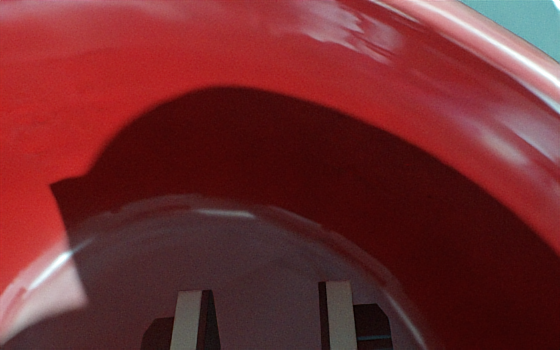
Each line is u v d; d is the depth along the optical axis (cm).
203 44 19.7
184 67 21.5
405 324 27.7
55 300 29.5
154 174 27.4
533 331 23.6
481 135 17.2
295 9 15.3
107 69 21.9
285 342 28.5
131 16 18.6
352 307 19.4
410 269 26.7
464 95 15.4
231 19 17.5
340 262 27.8
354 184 25.3
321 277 28.0
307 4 14.6
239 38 18.7
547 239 19.6
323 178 25.9
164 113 24.5
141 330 29.2
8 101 23.0
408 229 25.6
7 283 29.1
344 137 22.8
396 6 12.4
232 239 28.3
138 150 26.5
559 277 20.5
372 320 19.6
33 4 18.1
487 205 20.9
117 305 29.2
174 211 28.3
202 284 28.7
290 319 28.3
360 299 27.9
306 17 15.6
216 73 21.5
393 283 27.3
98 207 28.2
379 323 19.5
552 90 12.2
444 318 26.8
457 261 24.9
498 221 21.2
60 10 18.4
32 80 22.2
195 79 22.1
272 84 21.2
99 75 22.3
